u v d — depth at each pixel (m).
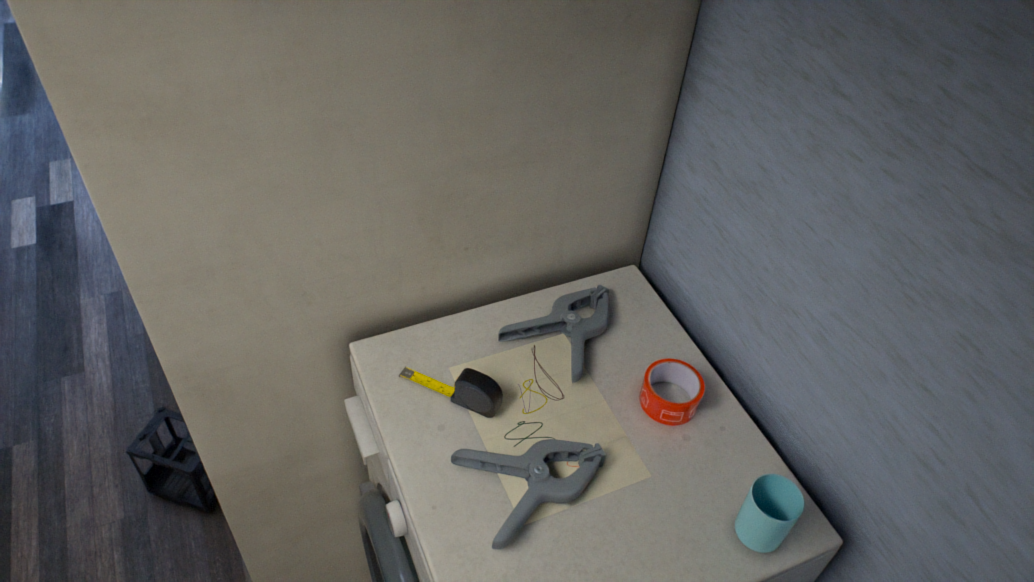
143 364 3.362
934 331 0.890
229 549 2.806
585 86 1.150
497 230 1.281
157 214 1.003
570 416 1.207
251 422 1.356
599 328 1.300
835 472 1.118
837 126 0.950
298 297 1.202
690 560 1.053
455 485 1.112
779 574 1.059
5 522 2.828
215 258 1.088
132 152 0.932
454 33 1.001
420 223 1.201
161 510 2.895
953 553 0.947
